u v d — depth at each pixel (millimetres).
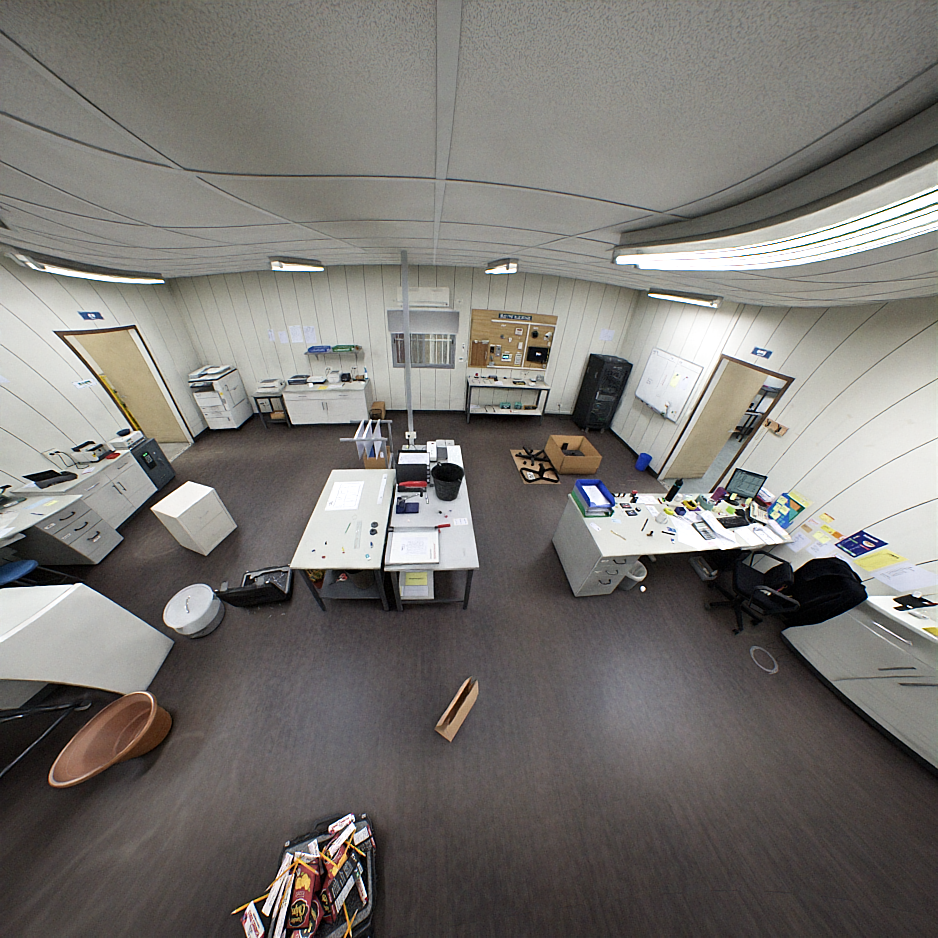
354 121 344
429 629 2393
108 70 335
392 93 295
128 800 1382
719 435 3917
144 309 3463
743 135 338
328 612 2450
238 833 1307
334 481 2740
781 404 2457
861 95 316
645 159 386
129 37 295
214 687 1861
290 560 2856
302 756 1612
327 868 1170
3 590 1391
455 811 1454
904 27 272
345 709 1868
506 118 324
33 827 1349
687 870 1289
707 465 4324
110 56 319
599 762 1653
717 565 3003
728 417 3702
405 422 5483
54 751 1527
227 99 328
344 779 1542
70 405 2719
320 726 1765
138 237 1092
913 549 1748
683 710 1879
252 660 2057
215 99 331
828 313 2085
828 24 254
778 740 1711
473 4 220
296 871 1165
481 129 350
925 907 1356
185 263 2054
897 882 1382
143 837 1296
